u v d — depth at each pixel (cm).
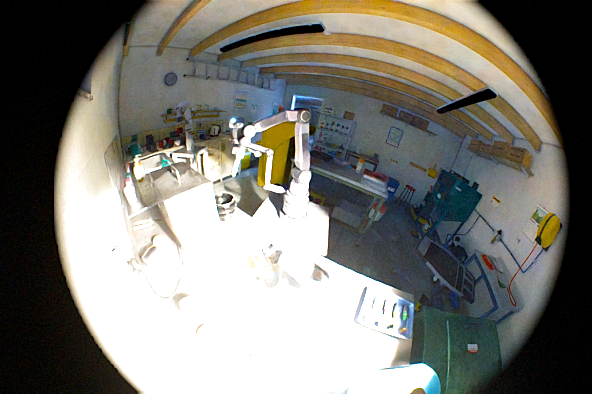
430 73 100.5
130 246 27.4
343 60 148.5
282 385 18.8
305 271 39.7
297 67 226.1
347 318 41.3
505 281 49.7
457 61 52.4
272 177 265.3
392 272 166.7
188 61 117.8
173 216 34.8
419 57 74.5
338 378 22.3
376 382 15.2
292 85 357.6
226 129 270.8
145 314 13.3
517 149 56.6
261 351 26.9
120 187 45.4
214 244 54.9
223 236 60.2
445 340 28.0
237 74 217.1
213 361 19.0
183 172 46.9
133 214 46.0
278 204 117.4
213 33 83.0
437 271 86.1
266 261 56.1
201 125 209.8
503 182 95.1
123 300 8.6
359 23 67.8
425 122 243.4
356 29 78.6
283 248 64.2
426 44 57.9
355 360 20.5
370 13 43.2
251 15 63.5
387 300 47.1
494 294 44.0
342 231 222.0
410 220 300.9
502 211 90.8
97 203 12.2
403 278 152.9
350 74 198.2
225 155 243.7
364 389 15.0
